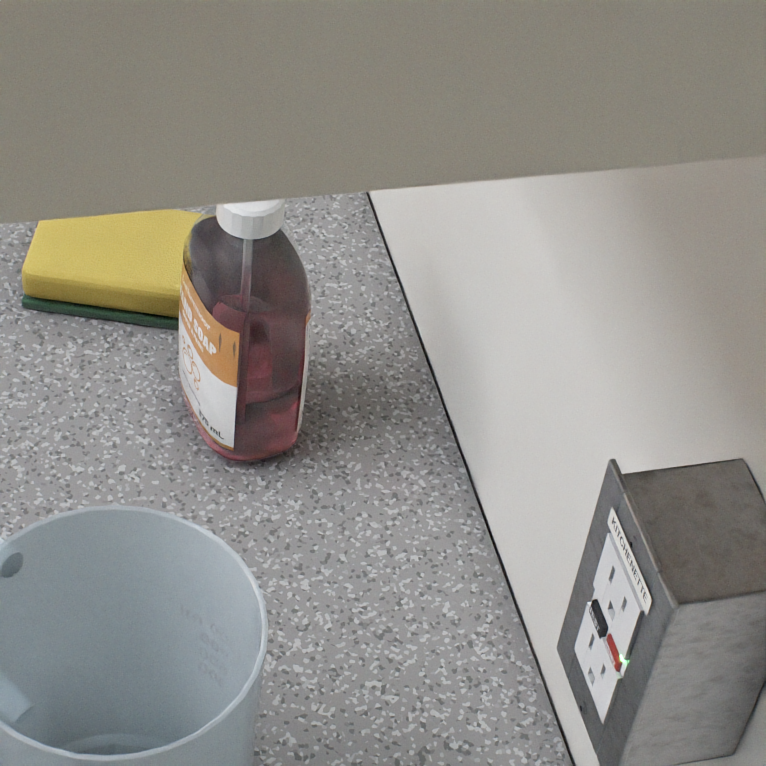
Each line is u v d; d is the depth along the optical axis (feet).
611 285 2.425
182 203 0.650
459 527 3.078
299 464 3.141
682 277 2.195
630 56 0.650
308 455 3.157
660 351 2.287
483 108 0.652
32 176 0.625
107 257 3.309
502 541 3.039
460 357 3.161
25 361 3.248
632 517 1.985
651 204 2.263
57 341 3.289
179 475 3.100
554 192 2.602
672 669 2.014
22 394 3.194
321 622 2.917
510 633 2.936
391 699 2.829
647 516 2.001
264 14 0.600
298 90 0.626
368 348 3.350
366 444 3.187
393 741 2.777
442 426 3.233
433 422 3.238
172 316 3.311
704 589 1.938
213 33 0.600
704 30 0.650
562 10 0.628
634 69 0.655
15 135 0.611
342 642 2.894
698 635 1.976
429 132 0.654
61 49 0.591
